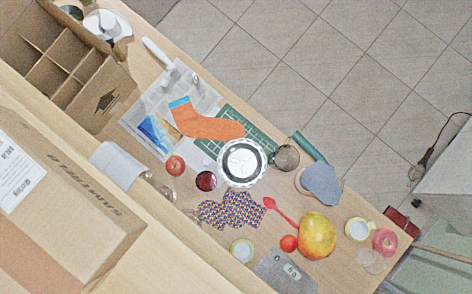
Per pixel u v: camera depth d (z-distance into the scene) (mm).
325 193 1297
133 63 1388
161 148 1361
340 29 2310
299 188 1303
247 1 2324
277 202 1346
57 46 1217
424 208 2219
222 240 1335
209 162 1330
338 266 1328
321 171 1304
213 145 1360
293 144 1364
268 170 1356
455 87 2281
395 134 2256
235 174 1286
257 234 1337
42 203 492
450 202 1585
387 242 1335
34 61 1352
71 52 1303
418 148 2249
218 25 2311
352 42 2306
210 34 2306
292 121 2262
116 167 932
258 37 2305
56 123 945
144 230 627
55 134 642
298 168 1357
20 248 486
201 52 2296
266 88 2278
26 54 1294
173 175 1307
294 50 2298
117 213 545
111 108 1313
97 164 934
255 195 1348
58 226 490
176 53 1392
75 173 570
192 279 620
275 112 2266
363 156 2245
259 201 1347
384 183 2231
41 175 494
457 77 2286
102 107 1246
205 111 1373
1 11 1095
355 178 2233
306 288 1302
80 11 1371
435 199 1677
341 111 2268
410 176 2235
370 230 1339
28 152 498
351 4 2324
